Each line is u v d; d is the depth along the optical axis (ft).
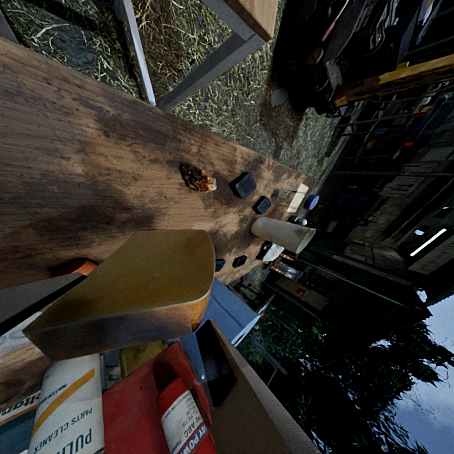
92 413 0.607
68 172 0.421
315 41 2.545
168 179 0.623
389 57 2.712
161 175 0.595
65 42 1.530
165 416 2.085
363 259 11.375
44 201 0.420
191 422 2.021
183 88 1.357
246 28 0.753
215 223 0.997
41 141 0.363
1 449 1.583
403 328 7.423
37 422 0.565
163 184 0.620
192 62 2.291
